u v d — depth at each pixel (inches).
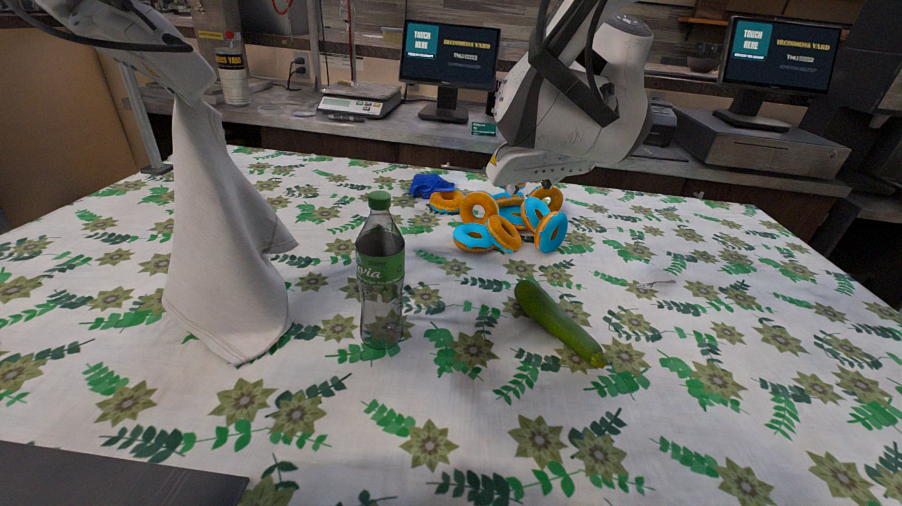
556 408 20.68
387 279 20.28
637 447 19.14
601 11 12.03
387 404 20.00
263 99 59.46
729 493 17.57
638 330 26.60
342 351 22.74
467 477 17.21
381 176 46.03
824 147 46.93
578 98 15.64
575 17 13.10
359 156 54.75
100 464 14.95
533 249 34.66
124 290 25.48
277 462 17.02
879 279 59.06
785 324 28.57
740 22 49.51
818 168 48.26
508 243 32.11
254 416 18.77
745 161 48.88
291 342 22.97
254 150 49.78
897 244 57.14
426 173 48.13
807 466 19.01
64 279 25.86
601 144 17.21
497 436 19.01
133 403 18.76
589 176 52.38
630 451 18.93
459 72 55.42
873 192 52.91
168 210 34.89
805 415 21.65
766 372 24.24
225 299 21.00
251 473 16.53
